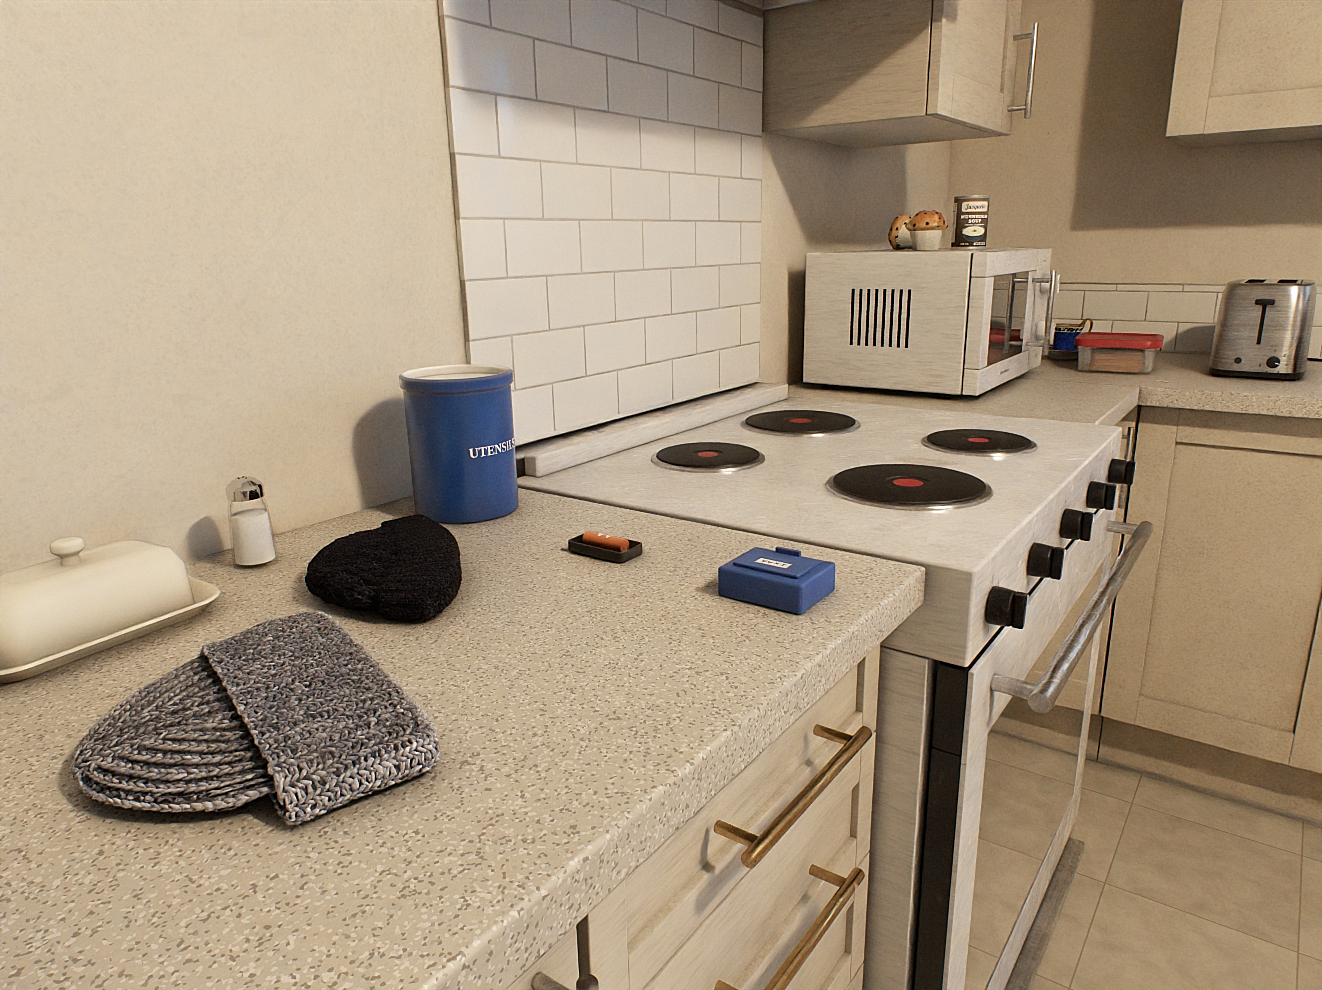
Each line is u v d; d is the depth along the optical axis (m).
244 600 0.778
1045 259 1.869
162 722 0.533
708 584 0.792
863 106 1.520
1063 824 1.453
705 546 0.891
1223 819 1.881
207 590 0.767
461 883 0.426
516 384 1.211
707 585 0.790
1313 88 1.726
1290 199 2.047
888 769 0.911
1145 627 1.903
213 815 0.482
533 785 0.503
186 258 0.844
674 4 1.368
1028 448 1.242
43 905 0.418
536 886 0.423
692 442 1.346
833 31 1.520
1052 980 1.484
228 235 0.874
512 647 0.676
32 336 0.752
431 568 0.751
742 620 0.715
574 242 1.264
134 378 0.822
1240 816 1.889
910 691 0.875
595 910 0.531
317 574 0.755
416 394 0.947
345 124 0.958
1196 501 1.797
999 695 0.933
